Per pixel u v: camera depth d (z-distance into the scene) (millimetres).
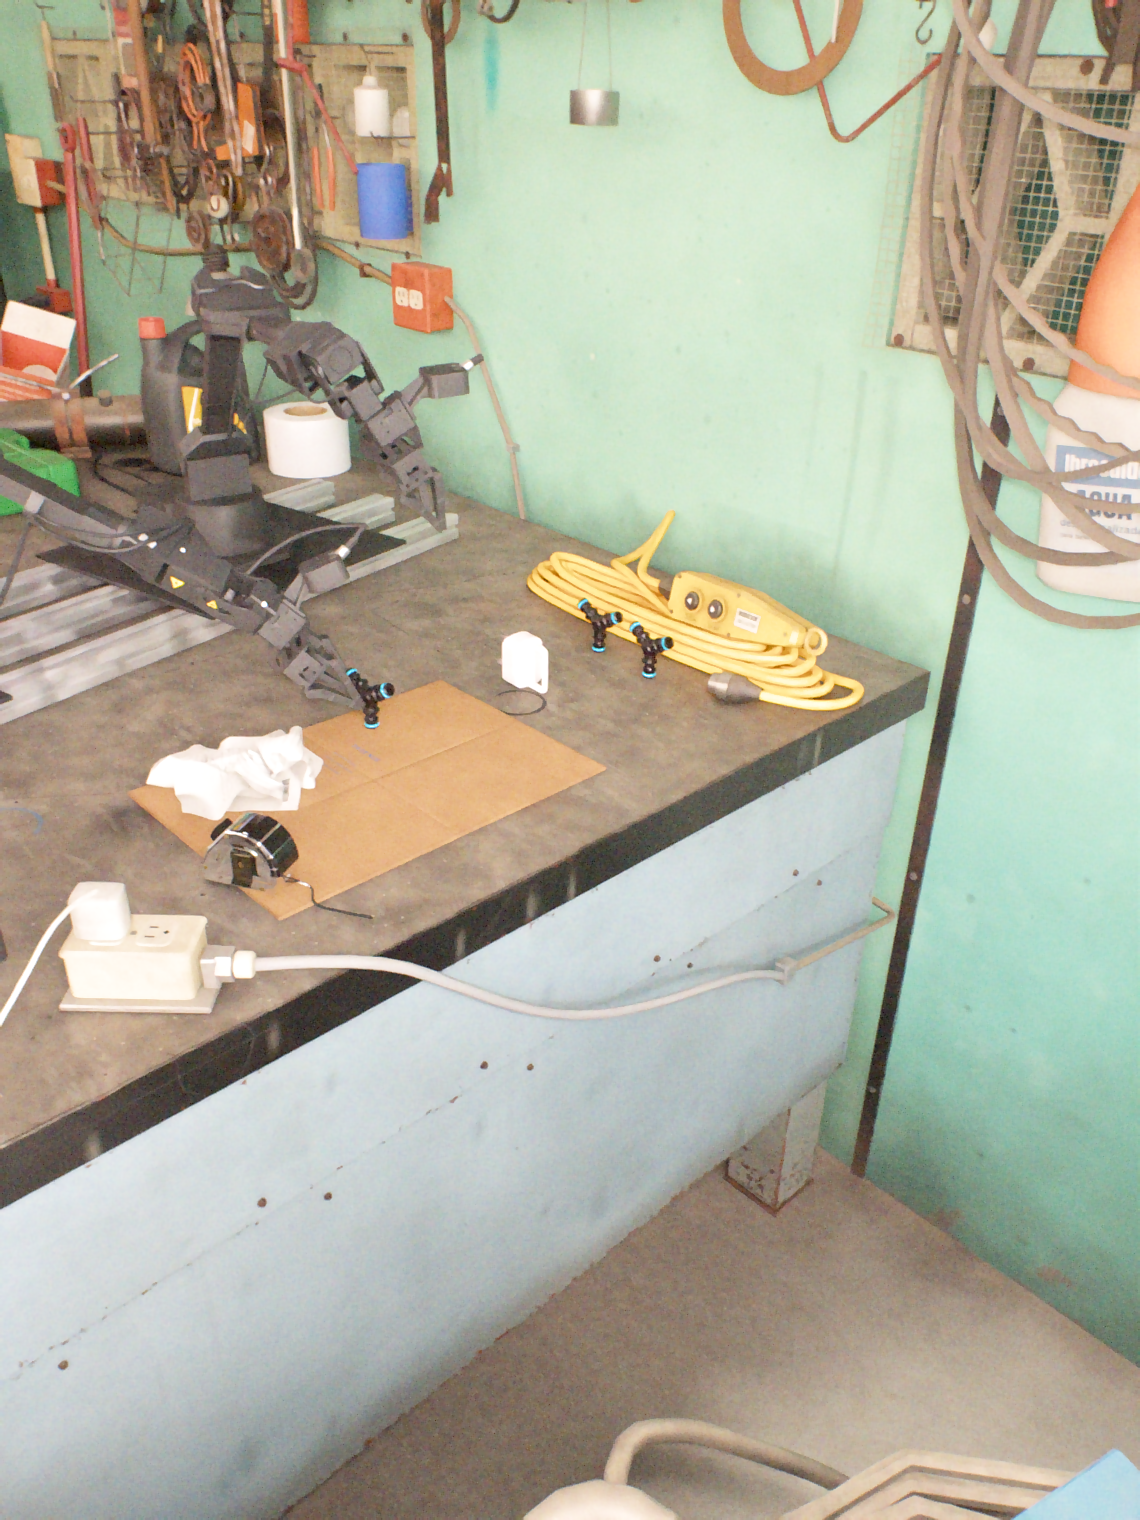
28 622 1605
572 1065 1405
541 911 1235
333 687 1551
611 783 1360
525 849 1243
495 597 1822
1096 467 1134
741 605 1570
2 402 2345
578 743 1439
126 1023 1008
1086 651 1499
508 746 1419
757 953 1616
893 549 1650
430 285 2082
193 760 1315
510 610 1780
